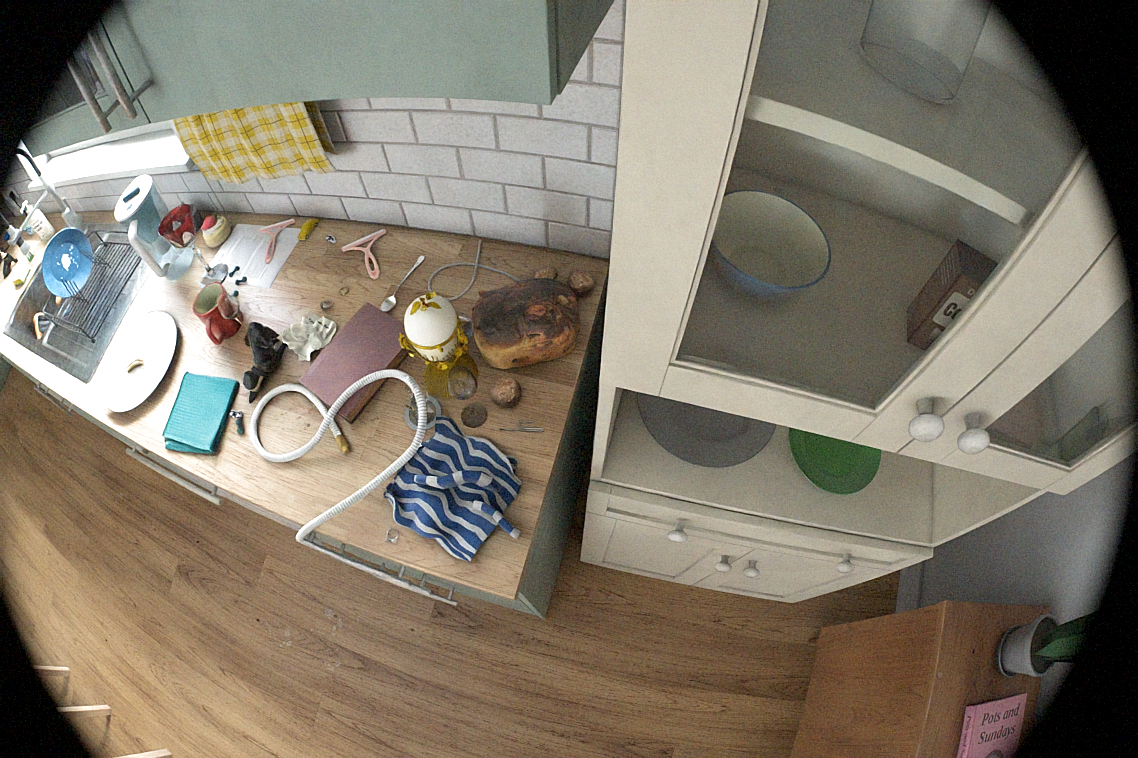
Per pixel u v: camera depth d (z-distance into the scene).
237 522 1.674
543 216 0.917
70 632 1.393
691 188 0.296
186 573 1.575
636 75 0.237
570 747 1.338
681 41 0.211
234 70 0.342
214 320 0.872
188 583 1.557
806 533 0.816
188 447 0.821
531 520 0.765
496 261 0.986
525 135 0.761
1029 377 0.311
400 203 0.977
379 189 0.948
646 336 0.447
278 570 1.598
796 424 0.503
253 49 0.321
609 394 0.601
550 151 0.779
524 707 1.402
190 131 0.771
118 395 0.873
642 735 1.346
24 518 1.626
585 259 0.981
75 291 0.963
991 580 0.990
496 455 0.786
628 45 0.222
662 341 0.447
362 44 0.314
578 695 1.416
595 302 0.935
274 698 1.385
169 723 1.284
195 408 0.854
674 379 0.496
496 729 1.369
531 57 0.306
